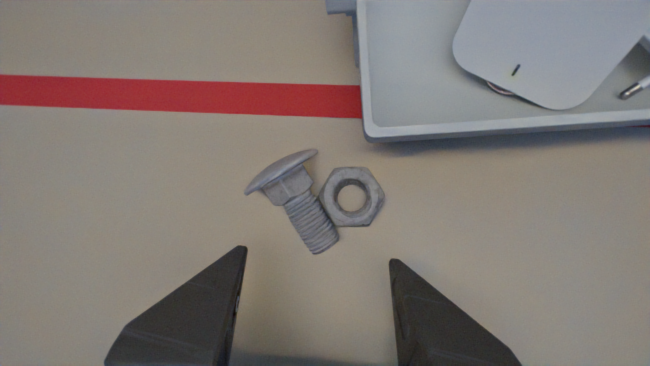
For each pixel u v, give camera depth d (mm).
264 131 204
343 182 182
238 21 218
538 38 156
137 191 204
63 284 199
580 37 149
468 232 186
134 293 195
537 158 189
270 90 208
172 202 202
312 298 186
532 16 153
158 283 194
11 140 216
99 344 192
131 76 217
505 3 155
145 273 196
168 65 216
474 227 186
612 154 186
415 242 187
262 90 208
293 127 203
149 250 198
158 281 195
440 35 200
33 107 219
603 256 178
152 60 218
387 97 193
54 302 197
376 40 203
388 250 187
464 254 184
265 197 198
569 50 154
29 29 229
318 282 188
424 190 191
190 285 126
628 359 170
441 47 200
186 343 102
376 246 188
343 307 184
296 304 187
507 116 171
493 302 179
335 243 178
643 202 181
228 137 205
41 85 221
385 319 182
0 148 216
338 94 204
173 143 208
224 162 203
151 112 212
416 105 187
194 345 102
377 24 202
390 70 200
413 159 194
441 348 113
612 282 176
